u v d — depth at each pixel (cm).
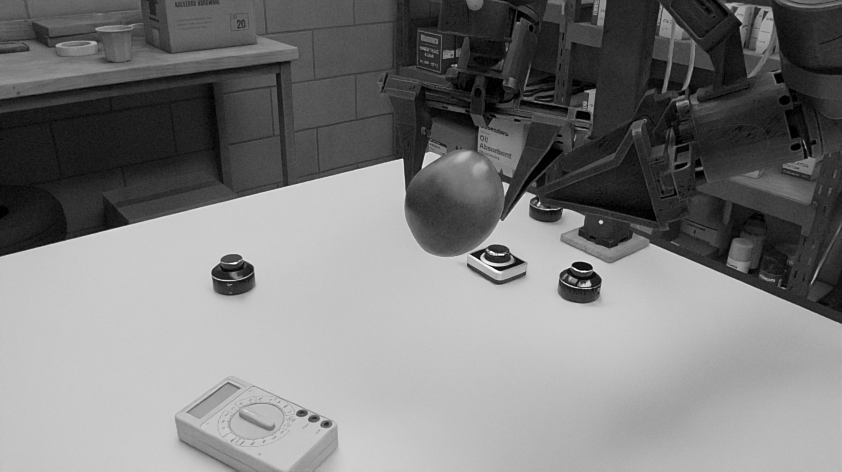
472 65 52.2
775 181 194.6
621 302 80.7
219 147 260.8
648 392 65.7
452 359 69.9
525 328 75.3
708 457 57.9
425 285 83.4
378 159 319.9
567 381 67.0
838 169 170.8
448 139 299.0
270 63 204.6
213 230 96.1
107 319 75.1
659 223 38.5
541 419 61.9
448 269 87.2
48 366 67.2
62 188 235.3
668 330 75.5
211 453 56.4
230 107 264.3
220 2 196.8
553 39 292.6
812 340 74.1
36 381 65.1
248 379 66.2
